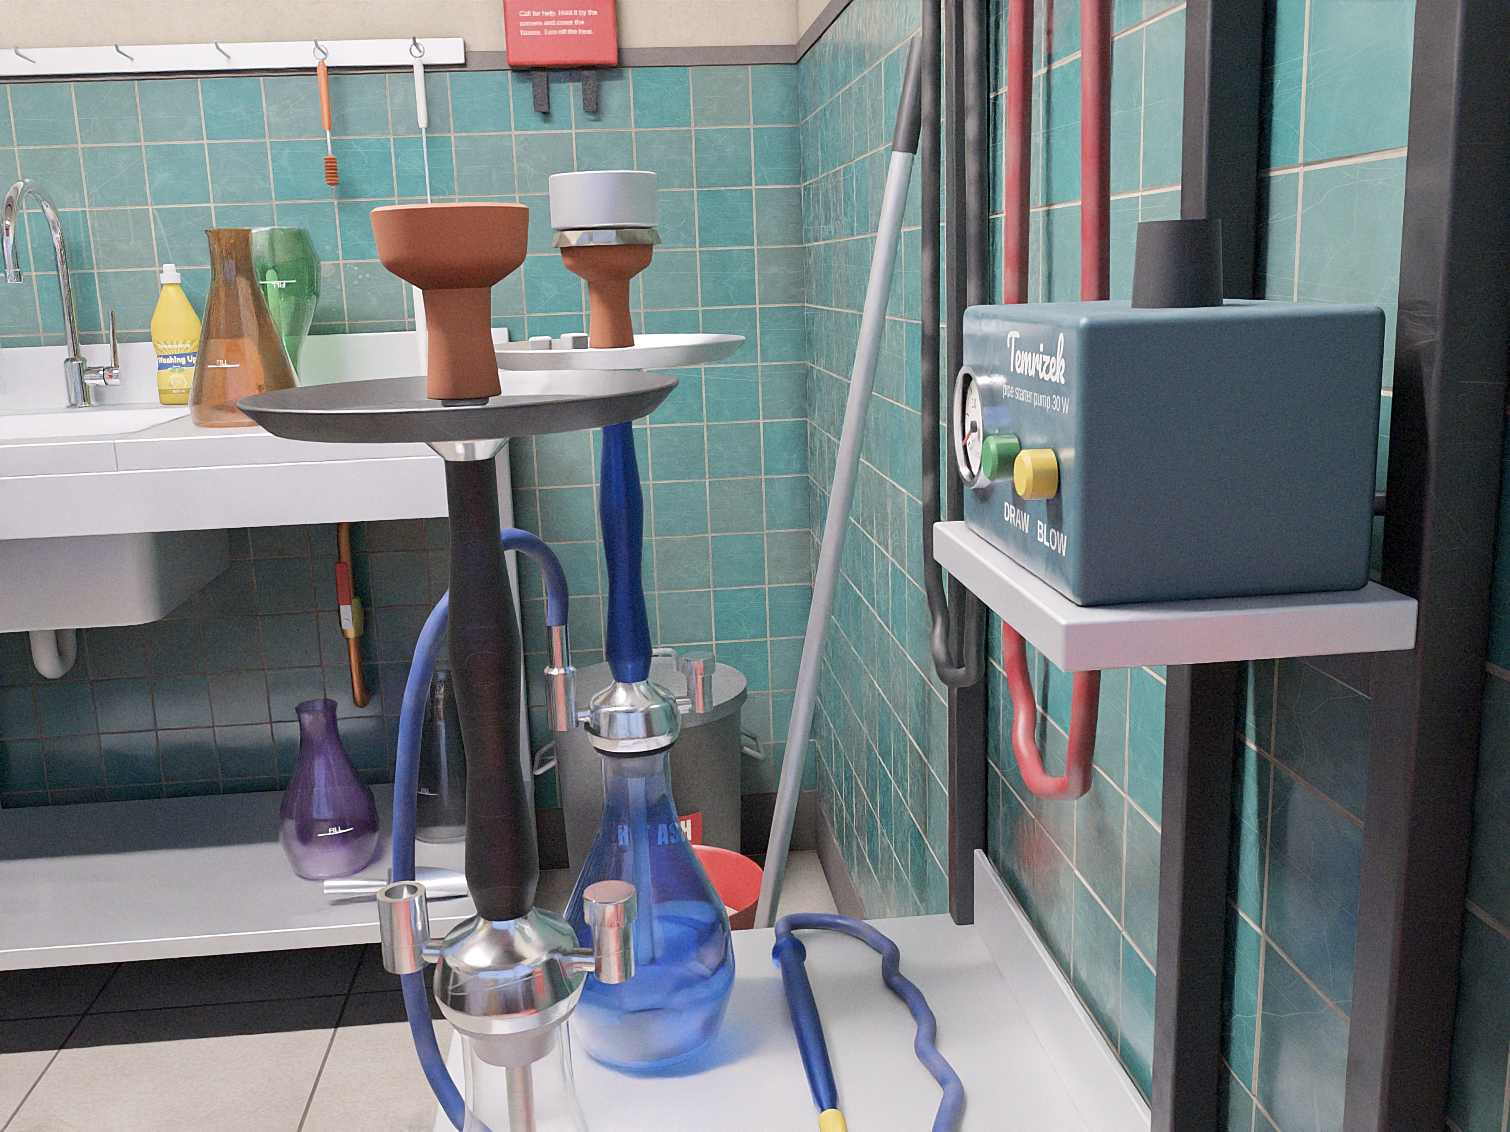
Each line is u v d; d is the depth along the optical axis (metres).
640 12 2.212
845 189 1.865
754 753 2.181
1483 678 0.515
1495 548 0.510
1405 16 0.548
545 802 2.474
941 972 1.217
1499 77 0.467
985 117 0.975
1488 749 0.521
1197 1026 0.770
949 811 1.299
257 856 2.119
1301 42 0.631
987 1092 1.038
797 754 1.449
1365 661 0.546
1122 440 0.496
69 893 2.009
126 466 1.693
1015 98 0.868
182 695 2.366
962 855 1.286
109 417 2.130
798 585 2.438
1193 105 0.677
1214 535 0.507
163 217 2.201
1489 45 0.465
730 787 2.161
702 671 1.073
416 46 2.124
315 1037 1.967
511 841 0.663
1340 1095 0.648
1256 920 0.729
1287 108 0.647
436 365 0.615
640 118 2.244
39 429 2.122
